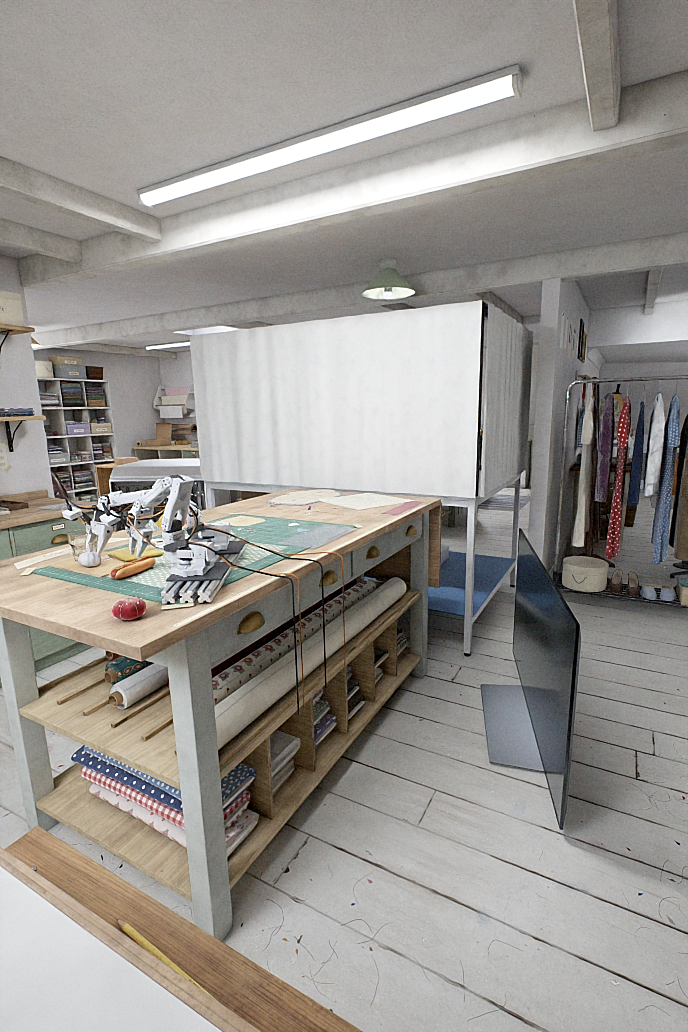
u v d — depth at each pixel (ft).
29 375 9.982
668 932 4.358
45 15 3.779
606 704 7.685
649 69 4.537
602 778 6.168
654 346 16.530
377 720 7.413
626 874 4.902
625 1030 3.683
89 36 3.998
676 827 5.434
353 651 6.239
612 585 11.224
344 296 12.180
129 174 6.312
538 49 4.252
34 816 5.450
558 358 10.699
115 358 23.223
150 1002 1.454
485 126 5.402
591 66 4.003
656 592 11.124
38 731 5.365
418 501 7.969
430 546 8.500
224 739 4.386
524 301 14.497
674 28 4.046
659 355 19.695
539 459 10.796
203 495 12.546
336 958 4.208
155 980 1.512
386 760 6.564
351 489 9.643
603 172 6.534
